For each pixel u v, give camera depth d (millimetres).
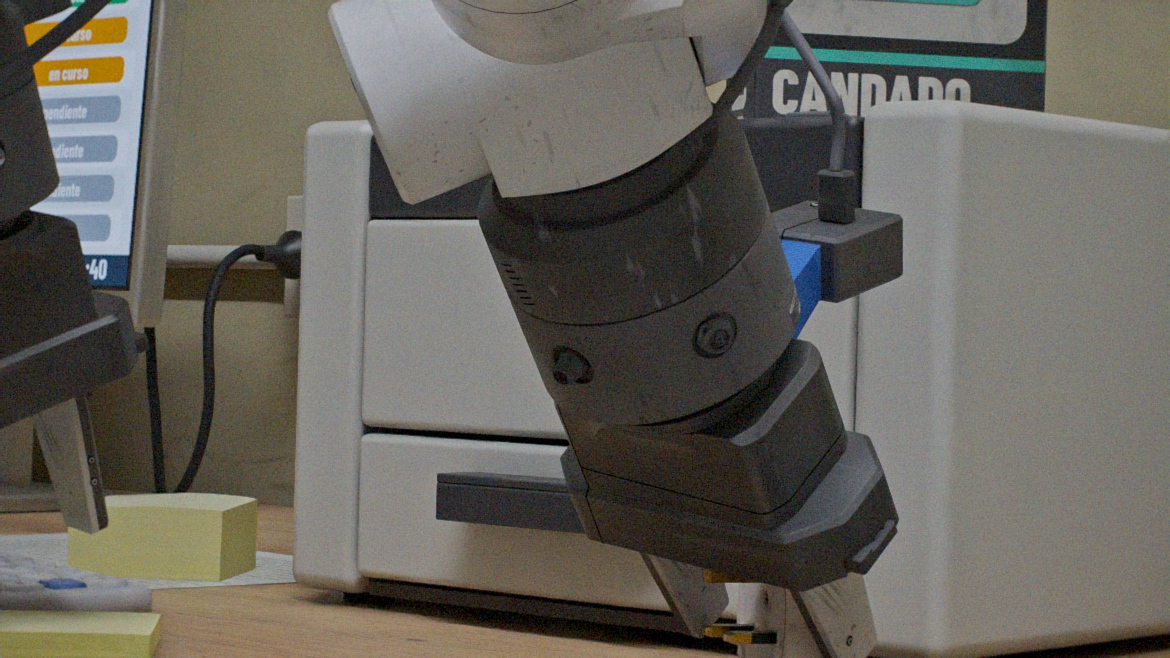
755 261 885
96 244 1715
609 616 1190
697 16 786
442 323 1243
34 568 1238
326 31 1948
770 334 897
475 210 1231
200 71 2034
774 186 1123
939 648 1073
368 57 830
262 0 1992
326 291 1291
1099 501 1153
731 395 895
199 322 2030
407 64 829
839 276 968
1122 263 1162
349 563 1280
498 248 880
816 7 1276
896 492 1082
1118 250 1160
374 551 1265
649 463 939
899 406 1082
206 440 1789
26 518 1761
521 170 847
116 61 1718
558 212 865
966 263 1077
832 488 931
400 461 1255
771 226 899
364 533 1270
